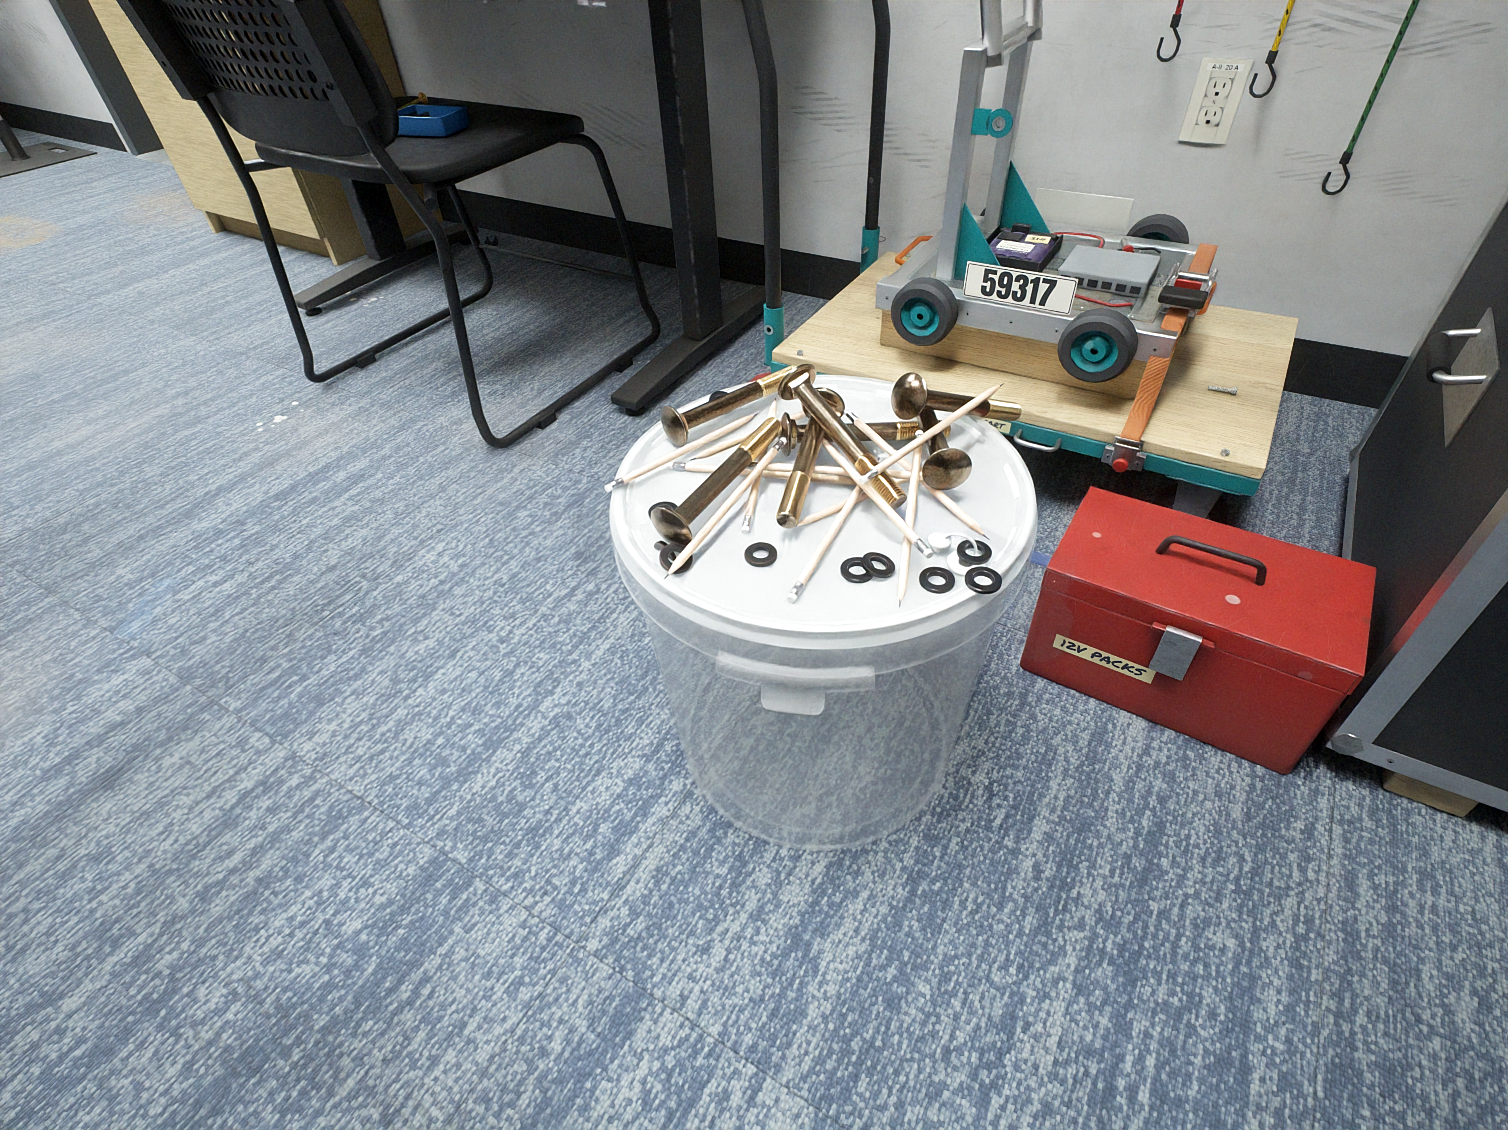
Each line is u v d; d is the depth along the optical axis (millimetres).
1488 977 721
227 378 1680
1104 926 765
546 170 2049
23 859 874
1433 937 747
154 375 1704
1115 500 968
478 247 1823
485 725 976
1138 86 1302
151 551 1260
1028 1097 666
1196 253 1210
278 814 898
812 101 1589
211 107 1256
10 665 1090
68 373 1726
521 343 1744
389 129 1105
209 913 817
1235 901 778
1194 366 1190
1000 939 760
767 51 1048
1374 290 1301
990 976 736
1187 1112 655
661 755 931
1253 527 1182
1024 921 772
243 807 907
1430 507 812
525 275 2027
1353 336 1353
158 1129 681
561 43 1808
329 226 2075
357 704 1010
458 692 1017
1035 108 1395
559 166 2019
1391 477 983
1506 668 709
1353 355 1367
